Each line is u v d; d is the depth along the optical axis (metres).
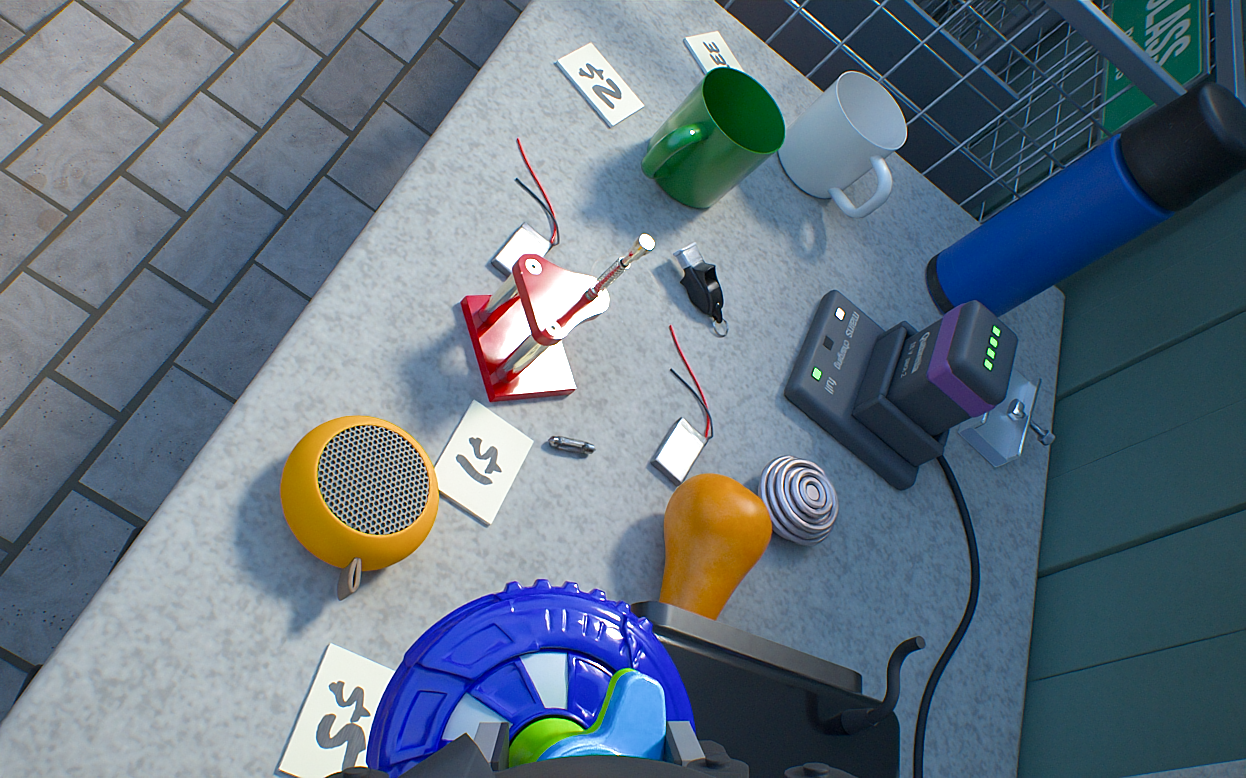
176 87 1.580
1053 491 0.924
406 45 1.856
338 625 0.553
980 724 0.762
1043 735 0.775
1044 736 0.774
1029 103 1.351
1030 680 0.823
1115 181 0.802
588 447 0.673
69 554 1.249
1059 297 1.059
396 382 0.630
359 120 1.735
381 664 0.556
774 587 0.715
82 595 1.238
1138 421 0.892
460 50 1.919
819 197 0.914
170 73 1.585
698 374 0.760
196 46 1.628
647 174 0.774
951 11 1.953
